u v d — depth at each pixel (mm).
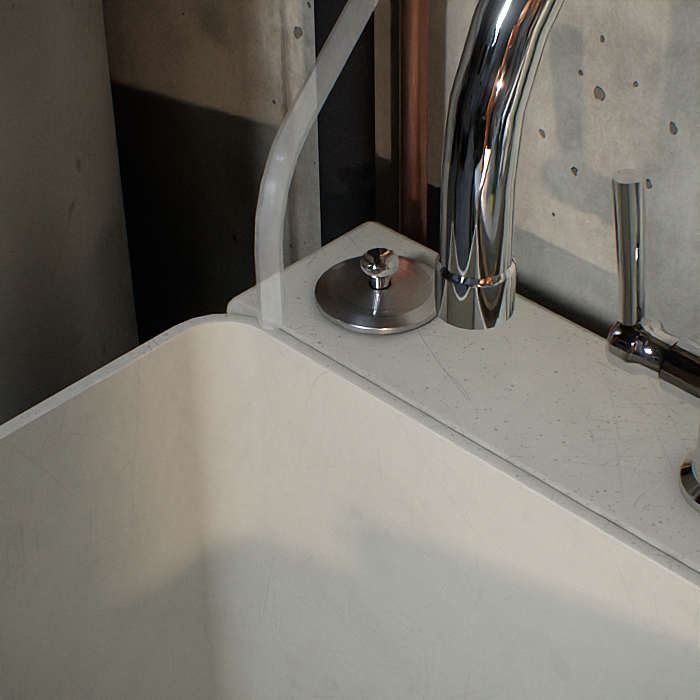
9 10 836
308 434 893
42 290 932
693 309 916
